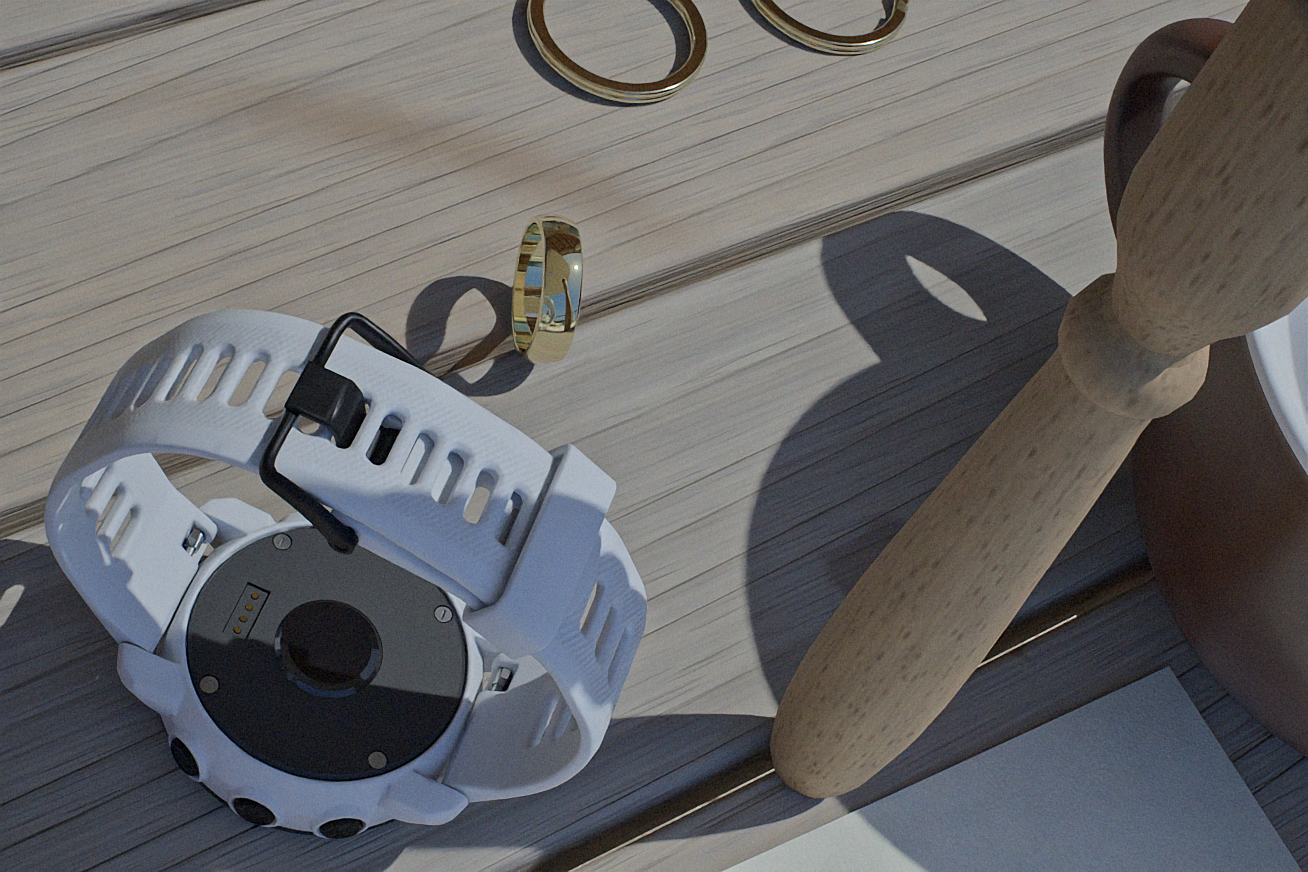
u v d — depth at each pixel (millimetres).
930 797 330
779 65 403
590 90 384
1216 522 312
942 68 414
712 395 359
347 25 380
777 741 318
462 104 377
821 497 355
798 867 318
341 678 299
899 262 385
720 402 359
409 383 265
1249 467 304
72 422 325
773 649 337
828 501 354
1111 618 358
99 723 301
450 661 306
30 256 338
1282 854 342
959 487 266
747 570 343
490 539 261
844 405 366
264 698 295
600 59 391
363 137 368
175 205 350
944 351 378
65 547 283
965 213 396
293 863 299
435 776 300
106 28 369
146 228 346
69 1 366
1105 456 250
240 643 299
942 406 371
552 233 338
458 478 264
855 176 393
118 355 333
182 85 363
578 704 271
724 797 323
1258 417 301
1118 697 349
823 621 342
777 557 346
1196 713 351
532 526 264
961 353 378
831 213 390
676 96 392
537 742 299
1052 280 393
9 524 320
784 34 406
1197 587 321
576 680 270
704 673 332
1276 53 200
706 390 359
